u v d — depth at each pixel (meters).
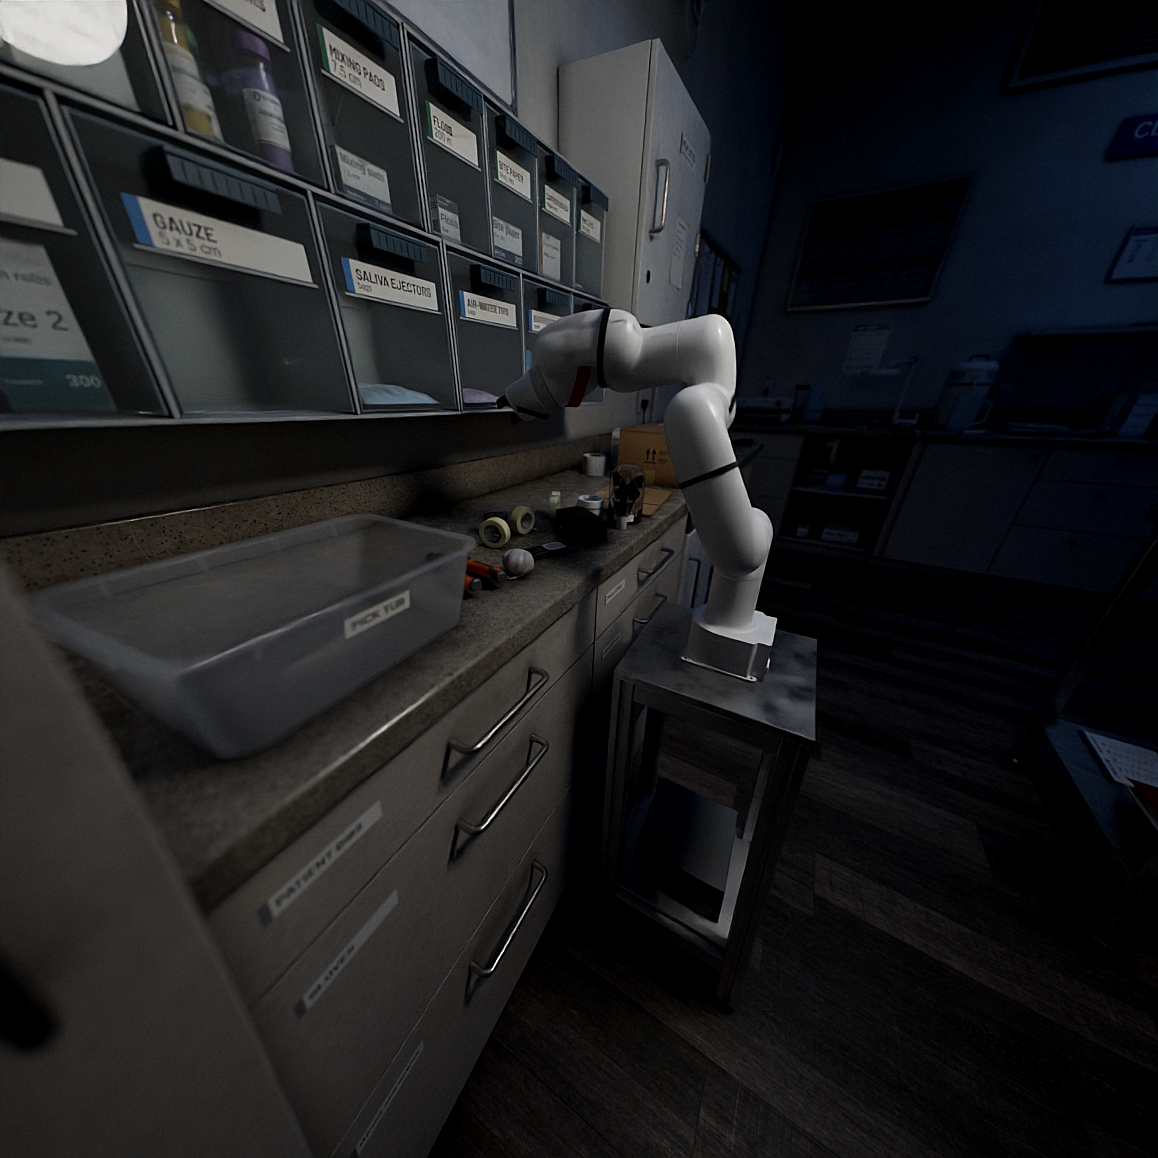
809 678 0.761
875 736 1.666
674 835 1.006
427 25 0.798
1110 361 2.757
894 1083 0.886
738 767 1.495
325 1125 0.486
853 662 2.089
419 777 0.473
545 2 1.025
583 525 0.819
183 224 0.449
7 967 0.137
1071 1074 0.917
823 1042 0.925
